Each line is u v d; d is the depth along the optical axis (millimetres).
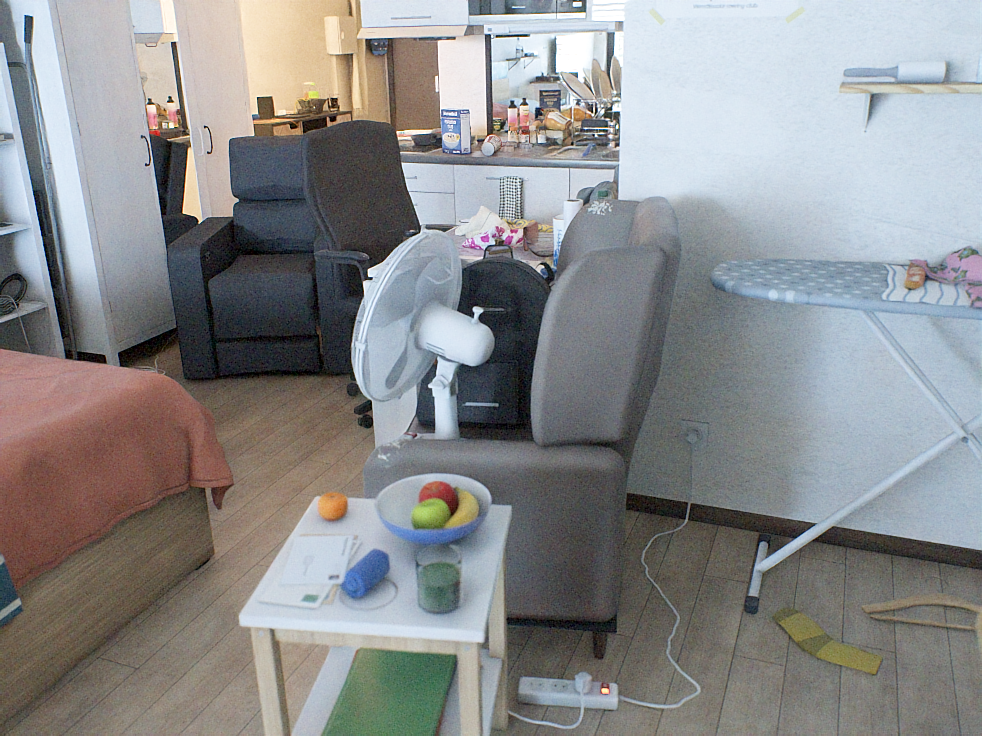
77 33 3754
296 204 4418
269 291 3947
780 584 2514
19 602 2014
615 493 2031
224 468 2555
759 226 2478
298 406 3801
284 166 4363
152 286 4331
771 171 2418
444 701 1789
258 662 1569
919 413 2486
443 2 4443
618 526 2069
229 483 2546
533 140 4786
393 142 3722
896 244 2364
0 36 3757
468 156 4398
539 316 2399
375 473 2088
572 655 2247
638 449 2845
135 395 2365
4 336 4136
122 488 2288
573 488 2028
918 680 2134
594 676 2172
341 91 6670
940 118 2229
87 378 2438
